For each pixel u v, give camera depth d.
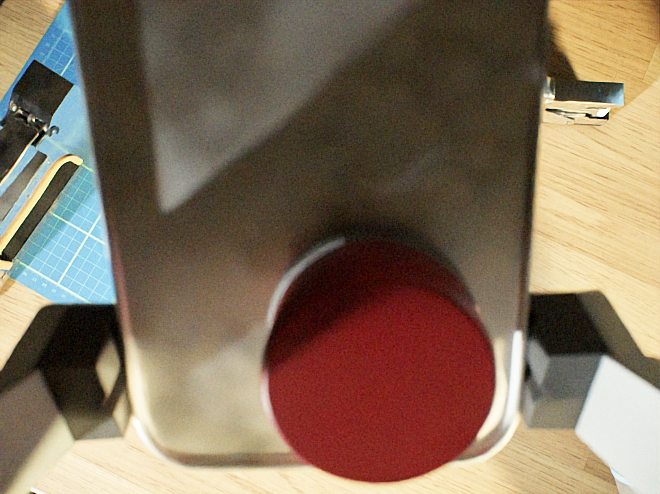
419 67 0.078
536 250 0.480
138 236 0.086
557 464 0.458
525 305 0.087
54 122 0.413
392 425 0.073
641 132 0.491
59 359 0.082
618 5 0.506
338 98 0.080
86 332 0.087
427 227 0.085
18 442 0.080
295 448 0.074
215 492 0.459
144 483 0.460
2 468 0.079
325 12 0.076
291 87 0.079
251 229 0.085
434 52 0.078
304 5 0.076
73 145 0.450
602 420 0.084
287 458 0.097
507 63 0.078
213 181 0.083
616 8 0.505
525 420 0.091
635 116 0.493
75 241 0.481
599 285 0.476
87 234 0.482
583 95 0.440
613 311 0.088
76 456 0.463
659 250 0.479
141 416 0.094
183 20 0.077
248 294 0.089
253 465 0.096
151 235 0.086
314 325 0.069
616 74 0.498
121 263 0.087
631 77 0.497
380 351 0.070
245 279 0.088
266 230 0.085
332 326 0.069
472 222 0.085
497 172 0.082
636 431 0.079
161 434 0.096
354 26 0.077
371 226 0.085
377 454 0.074
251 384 0.093
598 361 0.081
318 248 0.084
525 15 0.076
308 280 0.074
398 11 0.076
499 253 0.086
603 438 0.085
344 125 0.081
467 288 0.086
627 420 0.080
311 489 0.458
